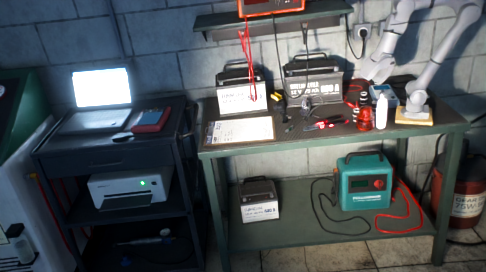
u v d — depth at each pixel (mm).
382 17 1996
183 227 2290
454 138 1664
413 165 2427
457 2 1454
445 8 1983
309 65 1922
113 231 2334
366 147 2360
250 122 1825
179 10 1960
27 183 1755
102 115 1896
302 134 1679
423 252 2105
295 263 2131
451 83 2174
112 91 1942
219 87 1846
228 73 1957
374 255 2120
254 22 1726
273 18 1712
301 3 1730
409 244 2162
